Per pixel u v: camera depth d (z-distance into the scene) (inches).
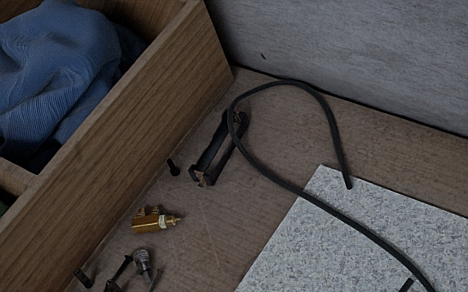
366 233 25.19
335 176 27.23
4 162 25.61
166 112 28.68
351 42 27.01
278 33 29.23
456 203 25.35
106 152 26.59
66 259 26.58
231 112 29.55
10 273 24.51
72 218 26.19
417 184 26.24
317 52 28.74
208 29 29.20
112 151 26.84
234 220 27.37
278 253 25.87
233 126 29.28
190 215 28.03
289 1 27.20
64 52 27.37
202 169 29.11
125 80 26.53
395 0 23.96
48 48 27.42
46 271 25.91
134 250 27.71
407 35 24.92
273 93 30.74
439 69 25.33
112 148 26.79
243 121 29.58
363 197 26.36
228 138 29.88
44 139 28.48
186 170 29.43
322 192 26.95
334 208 26.40
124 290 26.73
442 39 24.07
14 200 28.00
